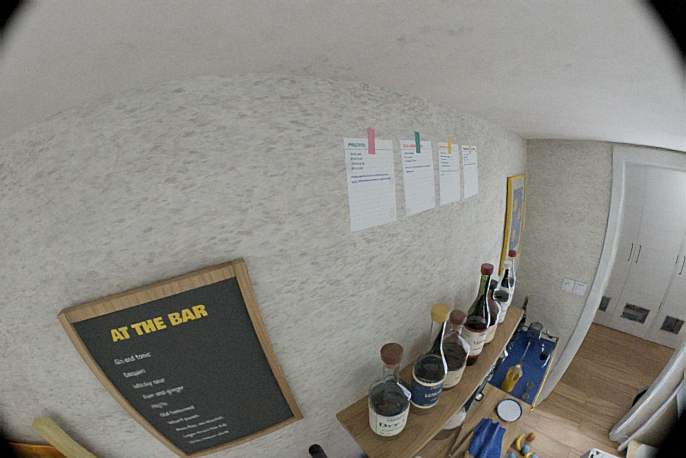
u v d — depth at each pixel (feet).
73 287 0.466
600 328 4.288
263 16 0.397
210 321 0.767
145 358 0.616
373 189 1.171
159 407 0.645
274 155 0.861
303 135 0.910
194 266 0.761
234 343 0.835
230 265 0.769
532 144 3.082
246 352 0.871
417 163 1.336
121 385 0.542
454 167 1.601
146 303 0.616
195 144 0.685
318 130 0.943
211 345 0.778
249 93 0.748
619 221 1.852
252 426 0.943
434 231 1.568
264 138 0.824
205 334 0.760
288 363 1.076
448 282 1.863
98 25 0.164
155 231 0.658
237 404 0.876
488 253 2.400
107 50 0.256
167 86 0.568
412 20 0.458
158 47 0.364
